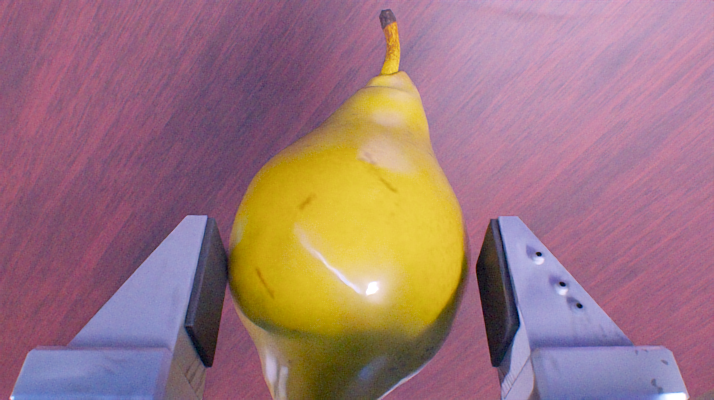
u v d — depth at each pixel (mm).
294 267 127
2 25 404
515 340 121
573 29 374
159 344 110
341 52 394
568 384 102
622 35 373
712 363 507
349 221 127
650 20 366
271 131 429
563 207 441
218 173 451
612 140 410
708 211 432
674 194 427
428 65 394
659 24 367
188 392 116
